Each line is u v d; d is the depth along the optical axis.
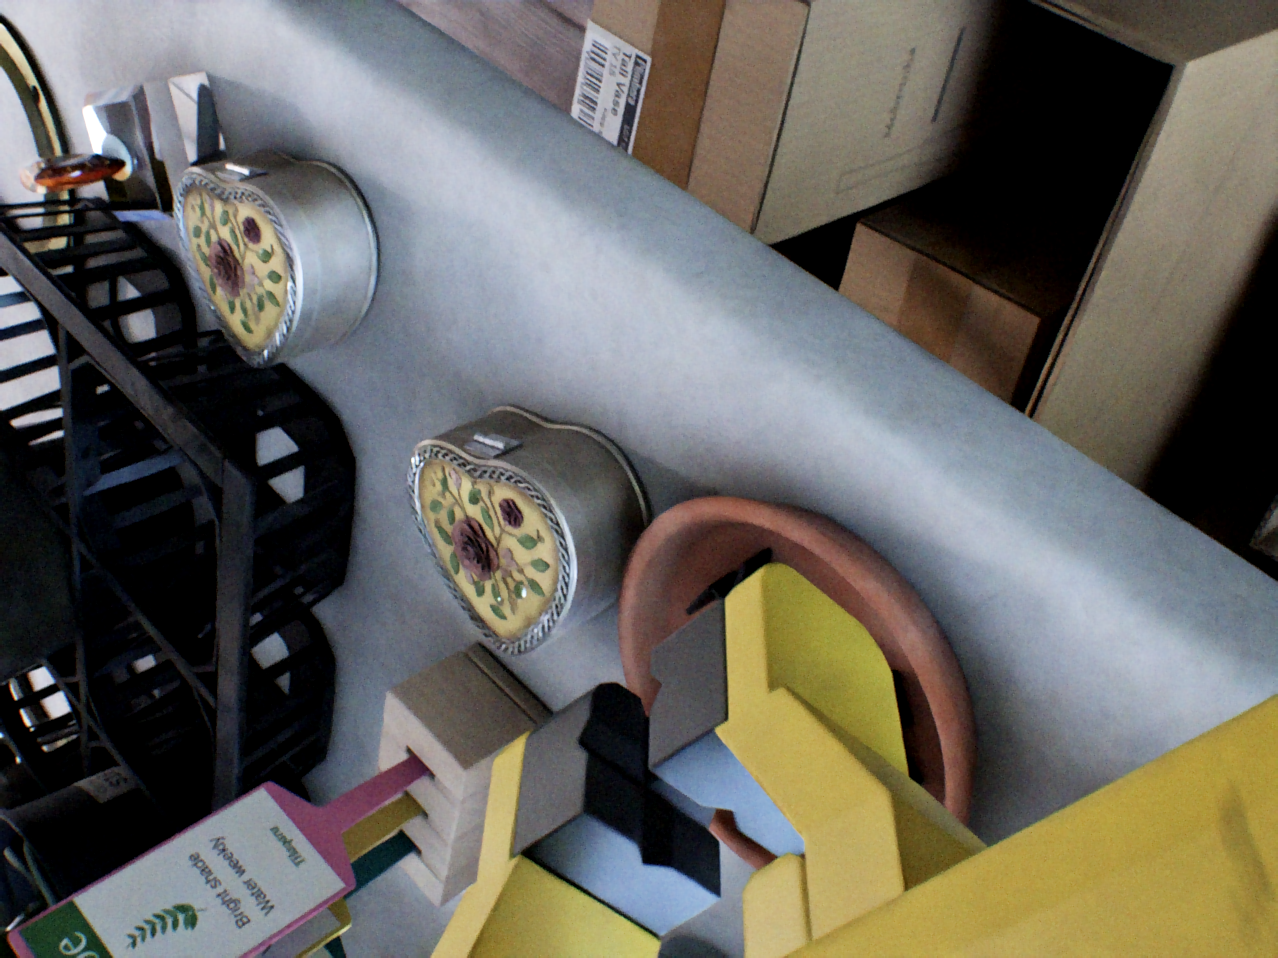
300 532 0.544
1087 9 0.678
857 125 0.746
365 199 0.486
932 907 0.079
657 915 0.135
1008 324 0.796
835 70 0.703
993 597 0.348
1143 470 1.007
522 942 0.128
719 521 0.390
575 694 0.492
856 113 0.739
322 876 0.460
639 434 0.423
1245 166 0.790
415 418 0.508
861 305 0.866
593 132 0.454
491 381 0.468
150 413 0.510
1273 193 0.859
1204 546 0.343
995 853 0.078
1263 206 0.859
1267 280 0.965
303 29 0.483
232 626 0.519
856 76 0.720
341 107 0.479
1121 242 0.712
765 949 0.097
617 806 0.130
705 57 0.711
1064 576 0.333
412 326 0.491
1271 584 0.337
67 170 0.512
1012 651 0.350
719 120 0.719
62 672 0.688
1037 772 0.356
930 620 0.357
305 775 0.678
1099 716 0.337
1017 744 0.358
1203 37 0.677
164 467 0.613
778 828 0.127
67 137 0.638
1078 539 0.336
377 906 0.667
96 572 0.605
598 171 0.433
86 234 0.648
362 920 0.685
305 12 0.485
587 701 0.137
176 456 0.615
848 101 0.727
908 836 0.095
